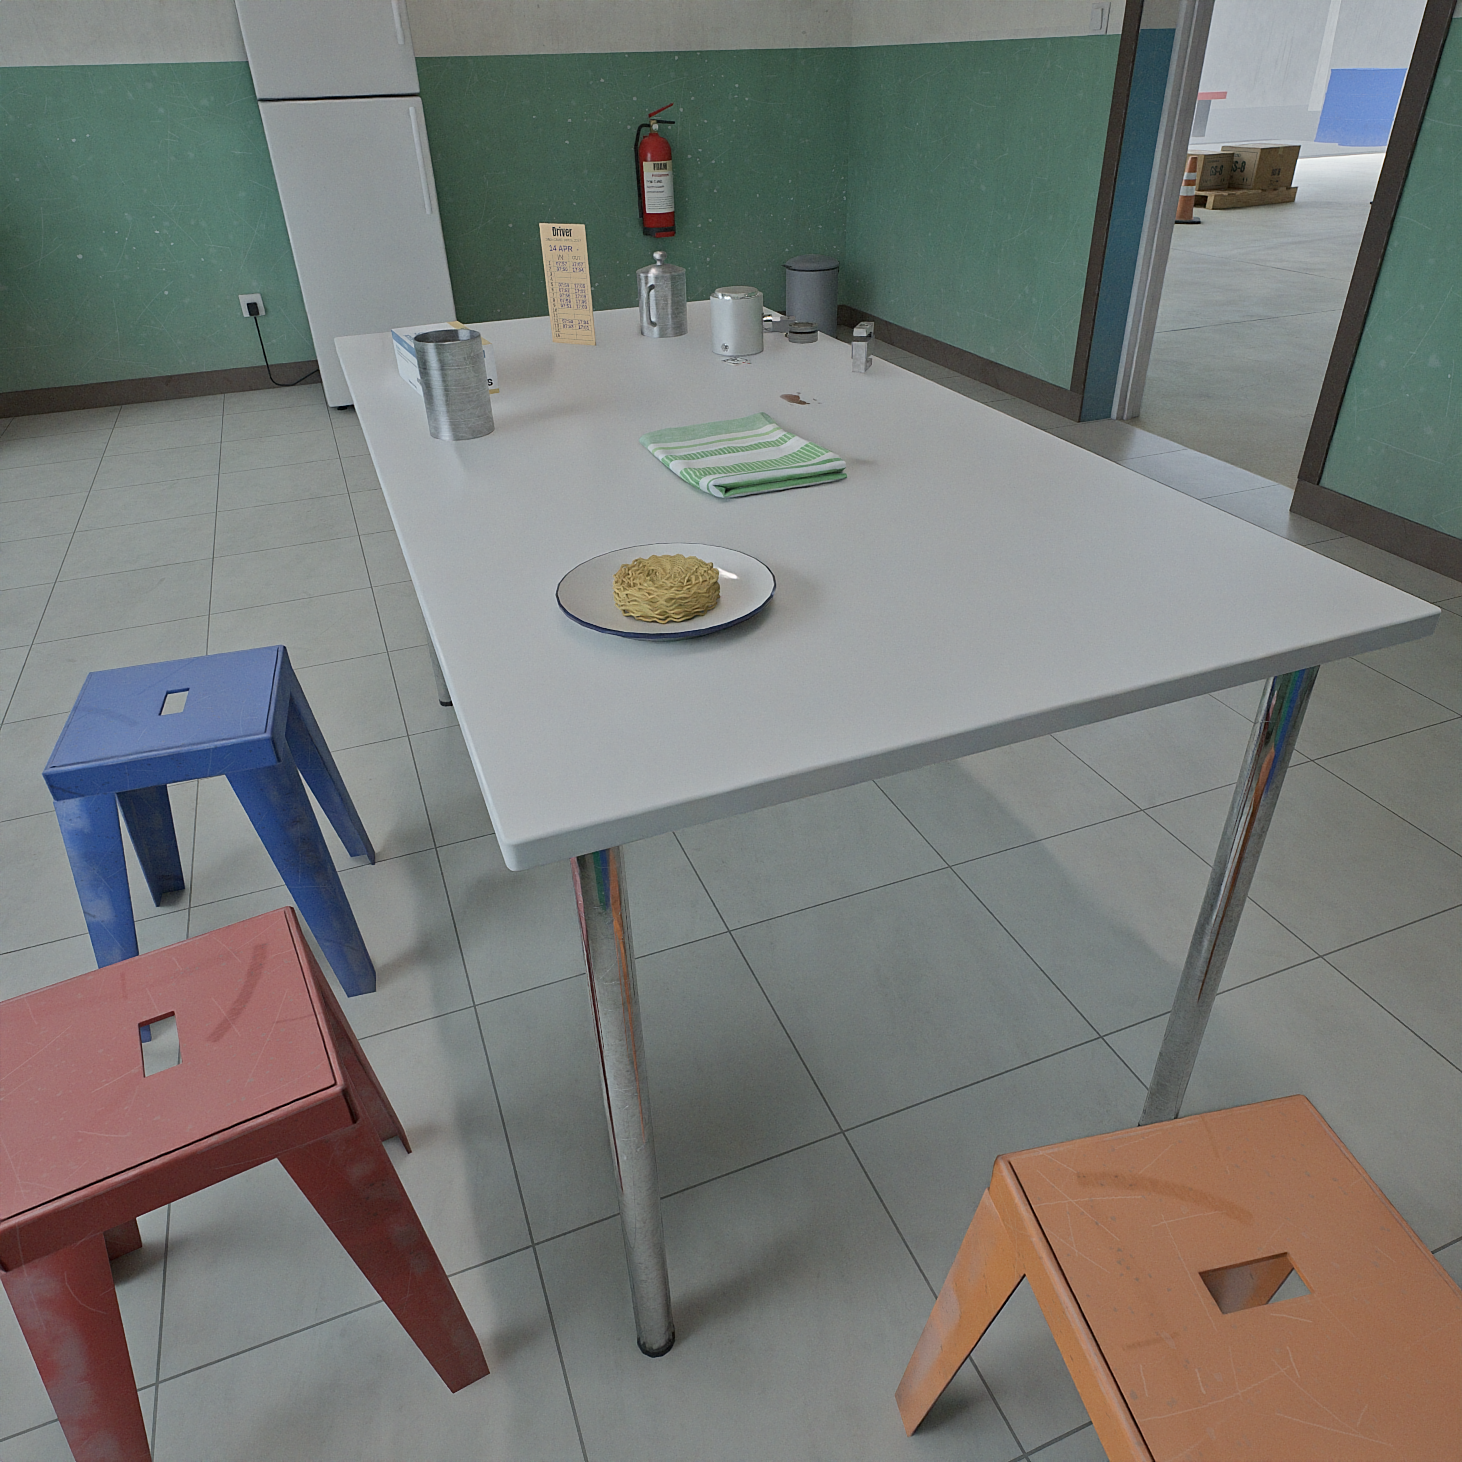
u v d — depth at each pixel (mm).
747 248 5053
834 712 769
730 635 876
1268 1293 966
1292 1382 666
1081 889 1717
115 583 2851
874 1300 1157
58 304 4166
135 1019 945
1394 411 2735
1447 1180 1263
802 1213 1246
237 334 4445
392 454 1312
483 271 4675
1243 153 9058
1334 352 2843
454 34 4207
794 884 1744
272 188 4236
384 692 2316
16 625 2645
